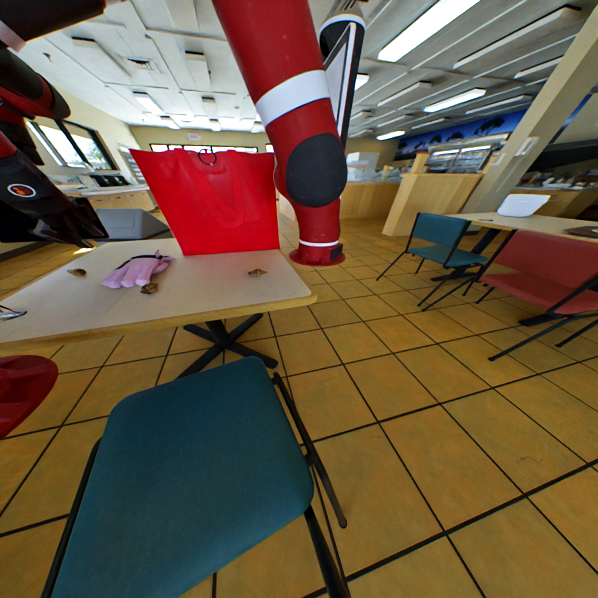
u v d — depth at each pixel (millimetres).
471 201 2921
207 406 473
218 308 423
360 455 669
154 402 480
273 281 535
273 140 290
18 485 605
